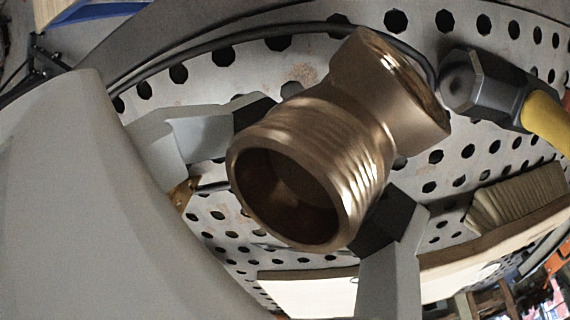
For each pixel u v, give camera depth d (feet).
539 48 0.255
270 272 1.056
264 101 0.213
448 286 1.133
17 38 1.805
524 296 8.733
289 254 0.931
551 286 6.467
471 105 0.293
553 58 0.247
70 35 2.301
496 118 0.312
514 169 0.535
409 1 0.306
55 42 2.299
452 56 0.313
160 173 0.176
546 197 0.424
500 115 0.294
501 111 0.278
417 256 0.571
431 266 0.523
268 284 1.049
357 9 0.339
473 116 0.332
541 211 0.404
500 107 0.273
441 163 0.558
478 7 0.265
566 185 0.378
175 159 0.183
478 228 0.614
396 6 0.320
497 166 0.538
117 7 1.149
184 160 0.217
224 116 0.190
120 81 0.454
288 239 0.166
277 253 0.933
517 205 0.482
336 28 0.352
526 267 0.872
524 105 0.237
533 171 0.501
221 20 0.370
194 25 0.373
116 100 0.657
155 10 0.340
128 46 0.391
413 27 0.342
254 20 0.370
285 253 0.928
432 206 0.681
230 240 0.894
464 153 0.888
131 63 0.422
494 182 0.585
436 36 0.342
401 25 0.470
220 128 0.200
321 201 0.205
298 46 0.403
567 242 1.701
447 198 0.651
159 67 0.413
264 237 0.852
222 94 0.483
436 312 3.577
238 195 0.169
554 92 0.227
